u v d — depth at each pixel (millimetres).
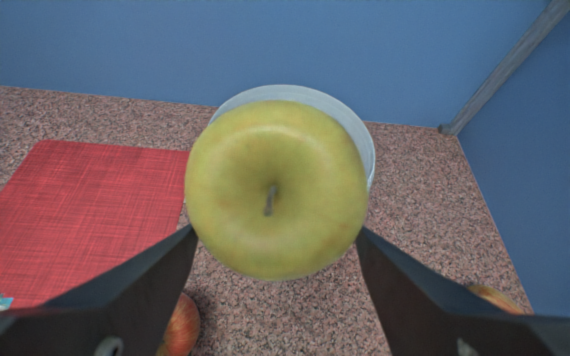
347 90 552
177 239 104
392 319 93
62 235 410
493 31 448
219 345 354
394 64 502
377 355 365
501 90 508
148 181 475
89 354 64
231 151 92
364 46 476
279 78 534
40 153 485
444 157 580
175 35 470
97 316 65
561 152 396
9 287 365
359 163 98
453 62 495
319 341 367
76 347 60
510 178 474
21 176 457
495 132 514
